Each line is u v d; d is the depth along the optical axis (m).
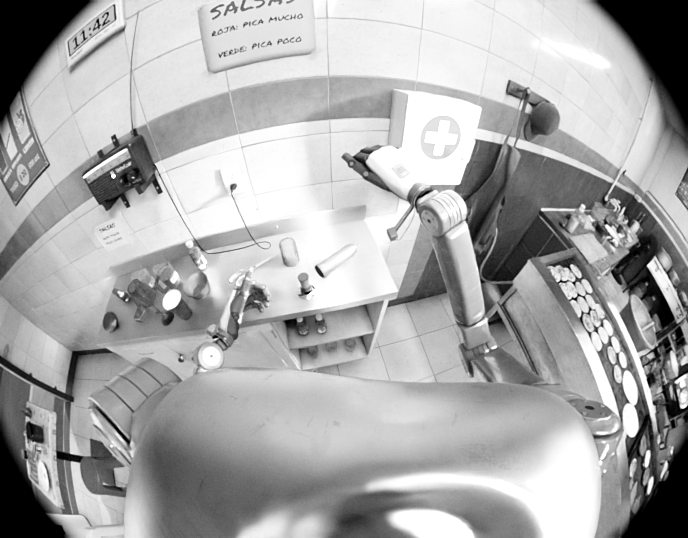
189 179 0.652
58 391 0.809
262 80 0.473
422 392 0.110
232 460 0.062
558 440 0.059
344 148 0.734
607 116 0.523
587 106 0.522
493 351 0.463
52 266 0.559
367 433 0.079
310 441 0.074
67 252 0.577
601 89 0.380
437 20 0.354
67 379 1.025
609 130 0.613
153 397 0.133
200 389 0.096
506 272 1.771
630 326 0.841
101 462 0.568
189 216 0.769
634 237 1.314
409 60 0.487
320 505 0.054
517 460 0.057
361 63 0.488
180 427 0.071
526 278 0.924
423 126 0.594
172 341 0.728
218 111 0.507
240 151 0.642
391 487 0.060
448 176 0.775
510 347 1.538
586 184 1.083
